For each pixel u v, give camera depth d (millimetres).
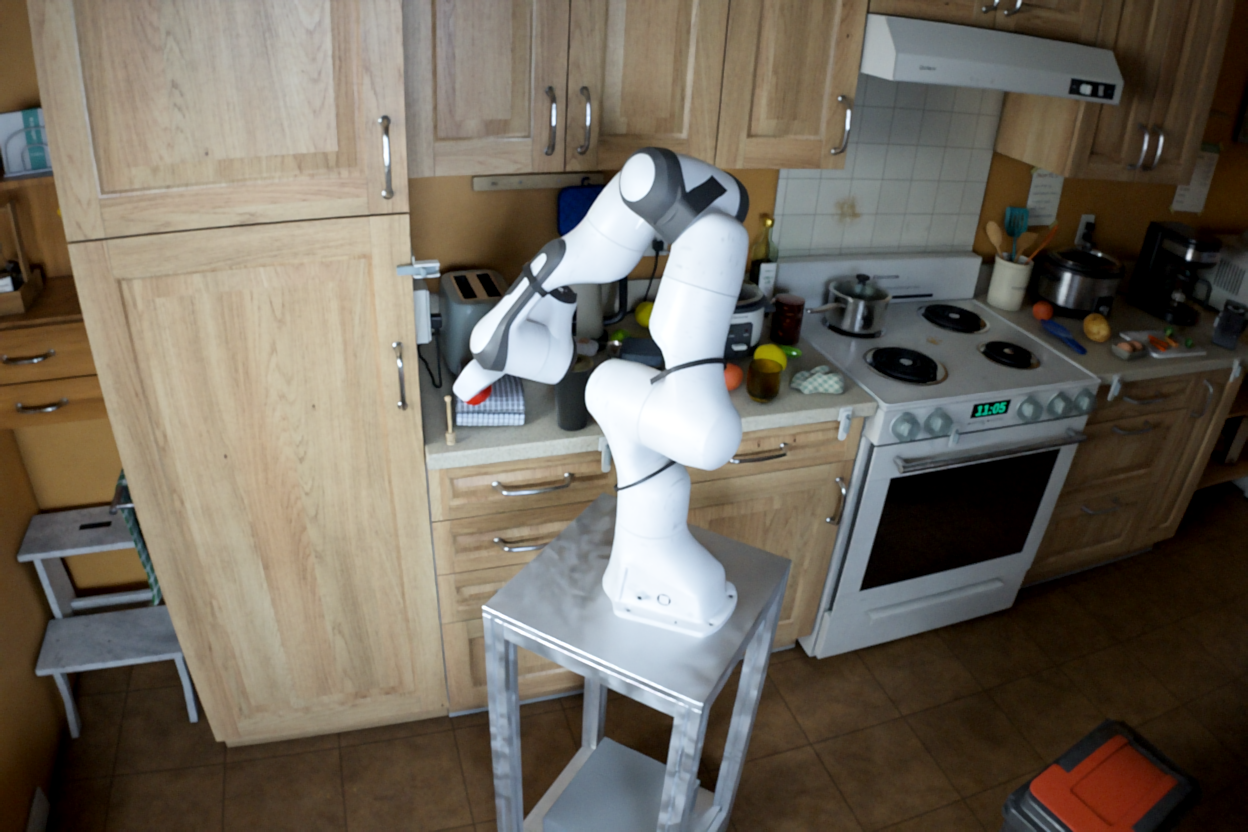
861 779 2031
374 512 1702
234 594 1695
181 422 1473
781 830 1895
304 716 1928
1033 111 2235
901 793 1990
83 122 1168
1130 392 2298
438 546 1792
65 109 1149
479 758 2050
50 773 1823
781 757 2093
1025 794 1464
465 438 1697
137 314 1353
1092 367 2190
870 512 2079
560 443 1712
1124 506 2597
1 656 1687
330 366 1514
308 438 1572
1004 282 2501
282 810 1854
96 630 1989
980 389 2026
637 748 2108
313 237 1386
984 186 2477
